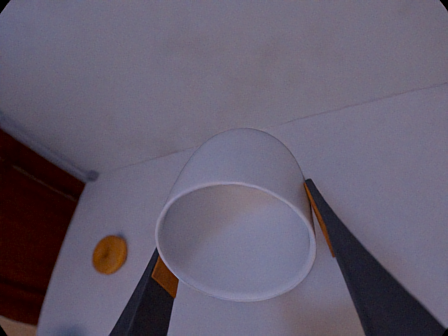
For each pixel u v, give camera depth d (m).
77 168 0.755
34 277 0.954
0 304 0.816
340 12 0.341
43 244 1.033
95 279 0.545
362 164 0.416
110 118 0.570
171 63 0.439
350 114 0.484
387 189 0.373
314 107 0.508
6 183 0.934
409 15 0.326
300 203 0.101
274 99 0.497
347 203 0.392
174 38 0.397
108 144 0.657
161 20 0.371
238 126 0.570
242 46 0.404
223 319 0.377
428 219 0.321
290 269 0.126
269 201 0.194
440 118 0.389
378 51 0.387
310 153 0.476
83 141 0.651
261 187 0.093
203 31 0.385
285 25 0.368
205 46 0.408
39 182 1.080
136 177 0.689
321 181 0.434
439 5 0.294
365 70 0.422
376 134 0.433
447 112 0.387
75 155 0.711
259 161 0.110
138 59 0.434
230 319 0.372
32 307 0.955
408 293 0.056
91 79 0.474
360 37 0.371
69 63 0.441
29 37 0.388
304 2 0.335
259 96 0.493
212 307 0.395
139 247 0.540
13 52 0.412
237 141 0.128
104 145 0.662
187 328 0.392
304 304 0.339
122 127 0.595
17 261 0.904
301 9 0.344
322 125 0.500
